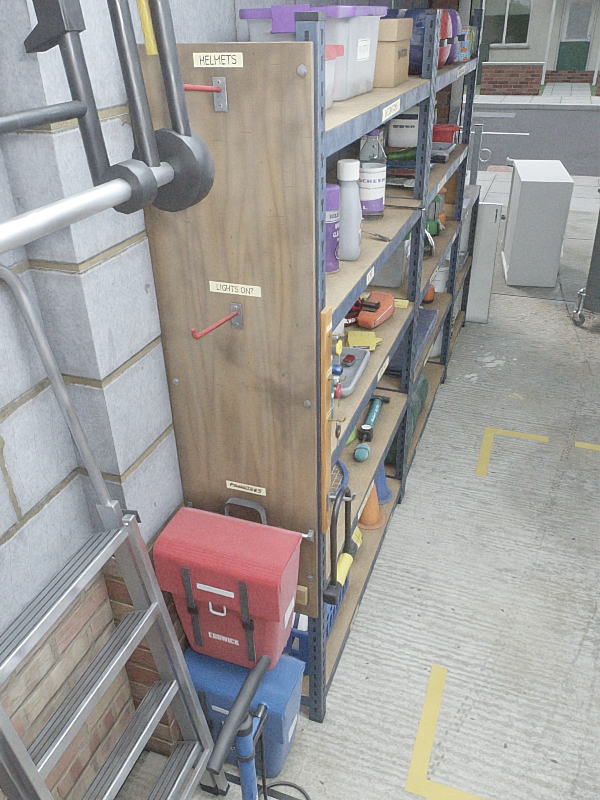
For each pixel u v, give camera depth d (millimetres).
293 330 1296
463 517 2711
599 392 3567
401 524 2682
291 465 1469
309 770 1818
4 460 1172
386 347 2047
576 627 2219
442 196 3306
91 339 1188
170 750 1831
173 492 1579
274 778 1801
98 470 1299
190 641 1626
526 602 2317
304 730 1920
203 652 1631
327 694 2020
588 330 4254
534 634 2198
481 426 3300
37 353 1208
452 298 3429
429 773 1805
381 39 1734
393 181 2339
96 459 1346
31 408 1216
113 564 1500
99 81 1094
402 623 2248
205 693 1673
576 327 4297
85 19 1040
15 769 1104
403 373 2524
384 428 2348
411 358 2445
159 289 1358
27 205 1091
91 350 1201
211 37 1612
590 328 4279
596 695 1999
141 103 703
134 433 1370
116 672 1298
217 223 1239
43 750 1180
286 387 1369
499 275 5164
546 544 2565
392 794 1758
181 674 1529
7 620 1246
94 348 1197
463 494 2840
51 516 1321
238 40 1745
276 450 1462
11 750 1055
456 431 3266
